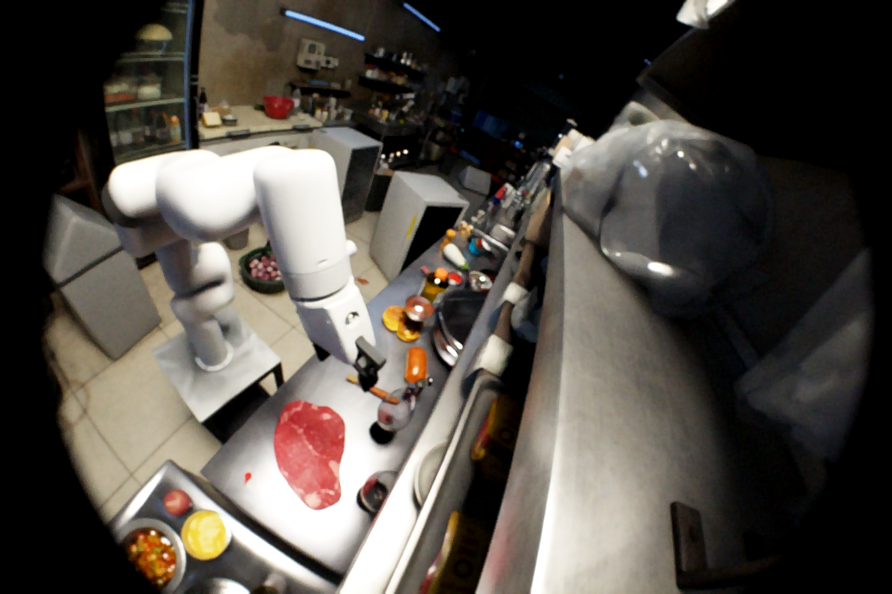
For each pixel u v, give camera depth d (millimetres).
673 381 152
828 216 228
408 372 797
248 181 203
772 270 311
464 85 5446
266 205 191
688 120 523
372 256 2446
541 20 3242
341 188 2216
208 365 675
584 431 91
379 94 3289
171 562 298
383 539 230
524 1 3015
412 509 265
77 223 550
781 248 305
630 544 64
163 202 177
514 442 258
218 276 546
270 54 1715
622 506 73
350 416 664
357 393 718
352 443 618
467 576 163
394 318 910
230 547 373
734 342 332
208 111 1469
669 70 401
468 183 3106
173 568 293
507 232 2032
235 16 1227
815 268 235
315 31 1907
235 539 390
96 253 673
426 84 4250
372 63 2863
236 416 947
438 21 3234
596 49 3237
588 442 88
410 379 791
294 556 474
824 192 240
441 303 900
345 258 264
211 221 183
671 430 115
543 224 704
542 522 63
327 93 2617
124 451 723
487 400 316
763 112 283
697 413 139
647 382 136
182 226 181
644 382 134
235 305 1520
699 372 187
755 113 304
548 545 57
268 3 1351
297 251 218
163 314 1220
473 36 4323
